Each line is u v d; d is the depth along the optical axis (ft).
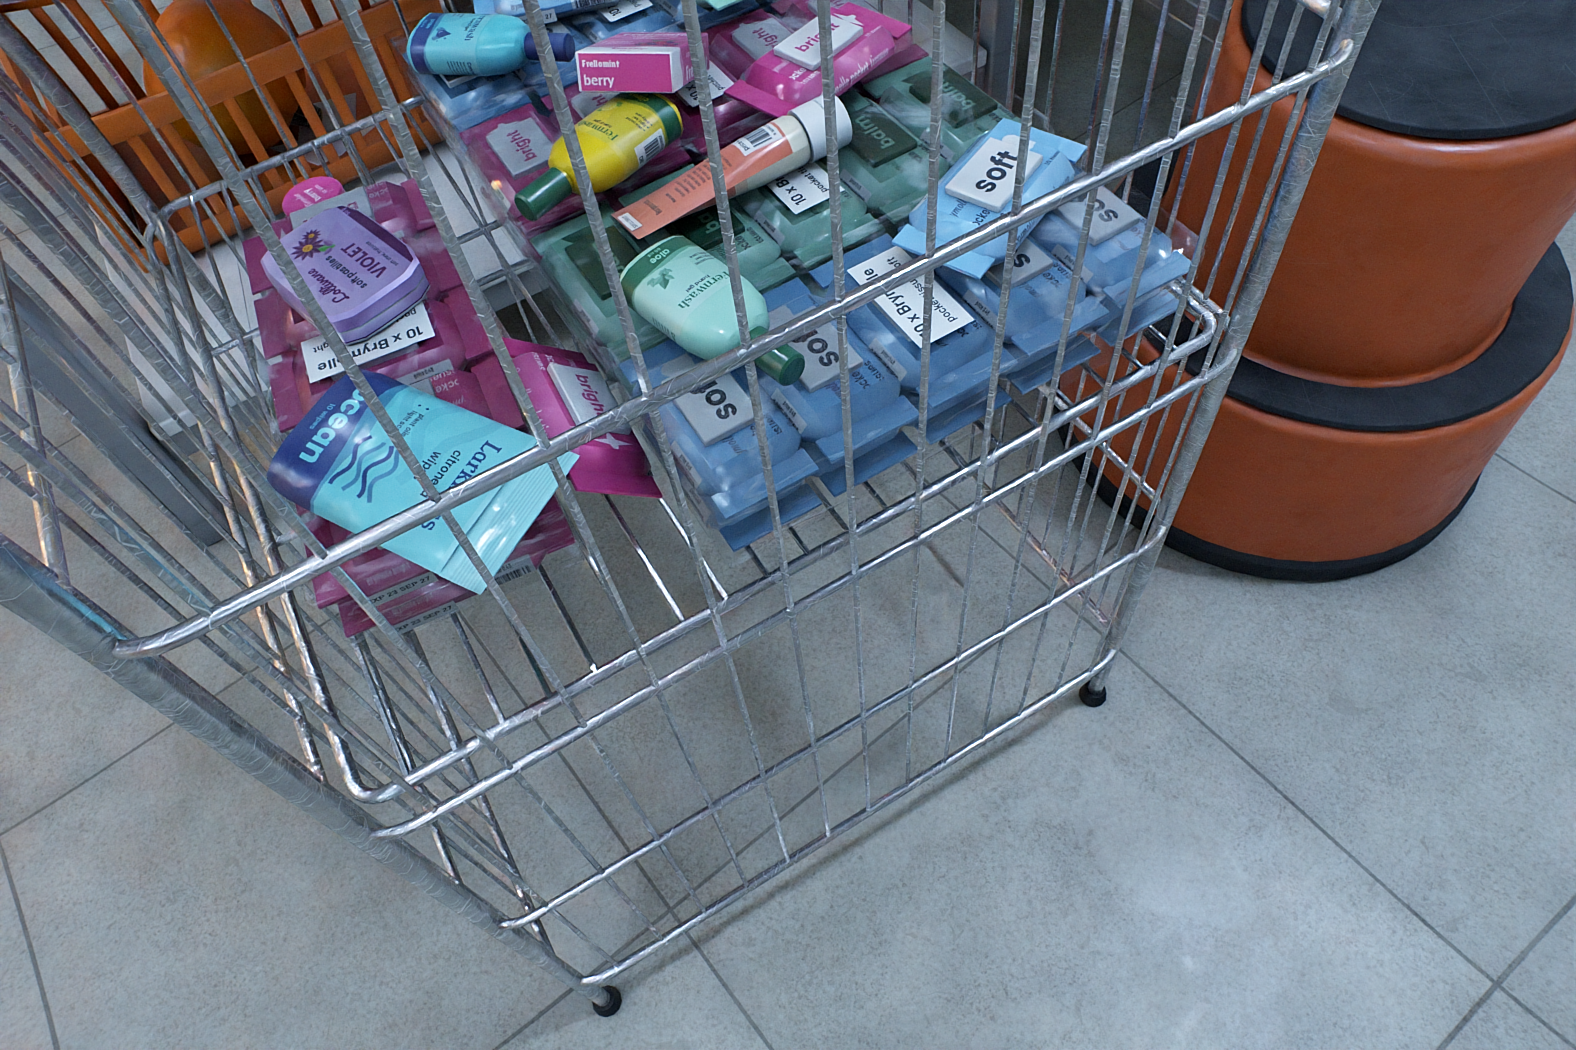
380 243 1.652
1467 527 3.152
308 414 1.428
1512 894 2.565
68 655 3.362
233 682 3.249
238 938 2.799
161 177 3.304
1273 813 2.735
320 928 2.797
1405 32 2.305
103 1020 2.712
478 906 1.759
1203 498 2.978
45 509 1.020
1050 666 3.029
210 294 2.376
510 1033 2.609
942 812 2.822
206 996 2.719
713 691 3.082
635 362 0.984
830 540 1.550
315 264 1.639
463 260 0.804
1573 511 3.149
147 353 0.718
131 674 0.950
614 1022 2.603
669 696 3.086
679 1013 2.601
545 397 1.578
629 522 3.452
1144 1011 2.502
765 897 2.740
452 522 1.009
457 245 0.792
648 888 2.781
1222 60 2.430
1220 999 2.498
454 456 1.409
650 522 3.444
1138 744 2.876
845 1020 2.558
